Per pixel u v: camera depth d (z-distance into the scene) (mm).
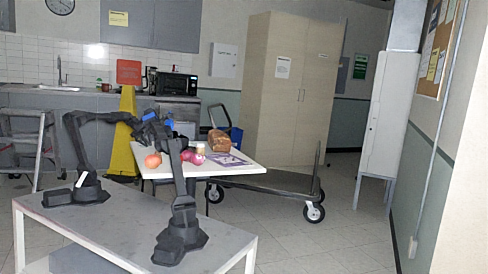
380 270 2322
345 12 5332
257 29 4383
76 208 1519
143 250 1239
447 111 1674
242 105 4814
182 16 3945
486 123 1332
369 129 3163
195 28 4042
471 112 1345
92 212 1497
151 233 1367
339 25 4525
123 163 3369
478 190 1378
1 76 3583
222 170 1838
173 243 1210
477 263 1421
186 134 2824
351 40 5509
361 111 5960
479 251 1412
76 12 3755
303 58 4396
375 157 3212
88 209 1522
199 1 3991
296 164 4743
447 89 1688
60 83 3764
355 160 5488
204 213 2934
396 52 3008
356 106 5882
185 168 1806
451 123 1559
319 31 4409
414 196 2157
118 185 1843
